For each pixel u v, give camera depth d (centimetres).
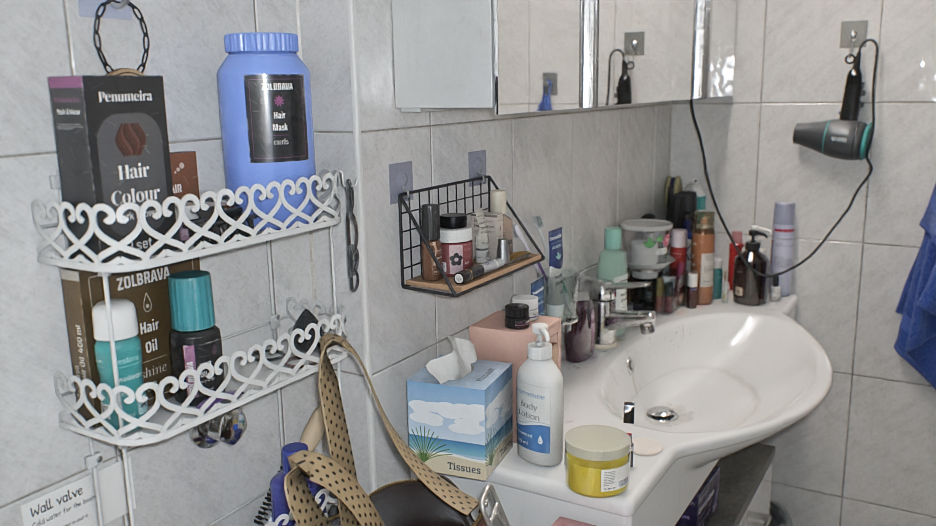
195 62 93.7
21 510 80.6
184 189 90.0
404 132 114.4
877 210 194.3
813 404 139.9
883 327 198.4
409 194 115.8
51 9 78.6
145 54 88.0
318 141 109.3
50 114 79.5
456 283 113.5
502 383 115.7
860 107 188.1
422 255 115.2
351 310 111.9
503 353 121.4
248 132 90.7
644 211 204.4
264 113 90.3
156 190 80.7
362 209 108.0
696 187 208.0
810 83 196.5
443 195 124.5
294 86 91.5
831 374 153.9
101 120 74.6
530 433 115.3
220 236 83.7
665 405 170.0
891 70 187.4
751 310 192.0
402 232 114.8
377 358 113.9
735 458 180.9
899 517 204.8
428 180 120.7
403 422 120.8
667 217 208.3
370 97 107.3
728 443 125.9
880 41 187.5
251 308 104.8
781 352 175.6
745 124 205.9
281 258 108.6
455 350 115.6
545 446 114.5
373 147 108.8
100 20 83.1
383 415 92.3
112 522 89.8
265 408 108.6
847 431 207.4
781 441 216.2
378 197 110.7
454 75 106.2
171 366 88.3
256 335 105.9
